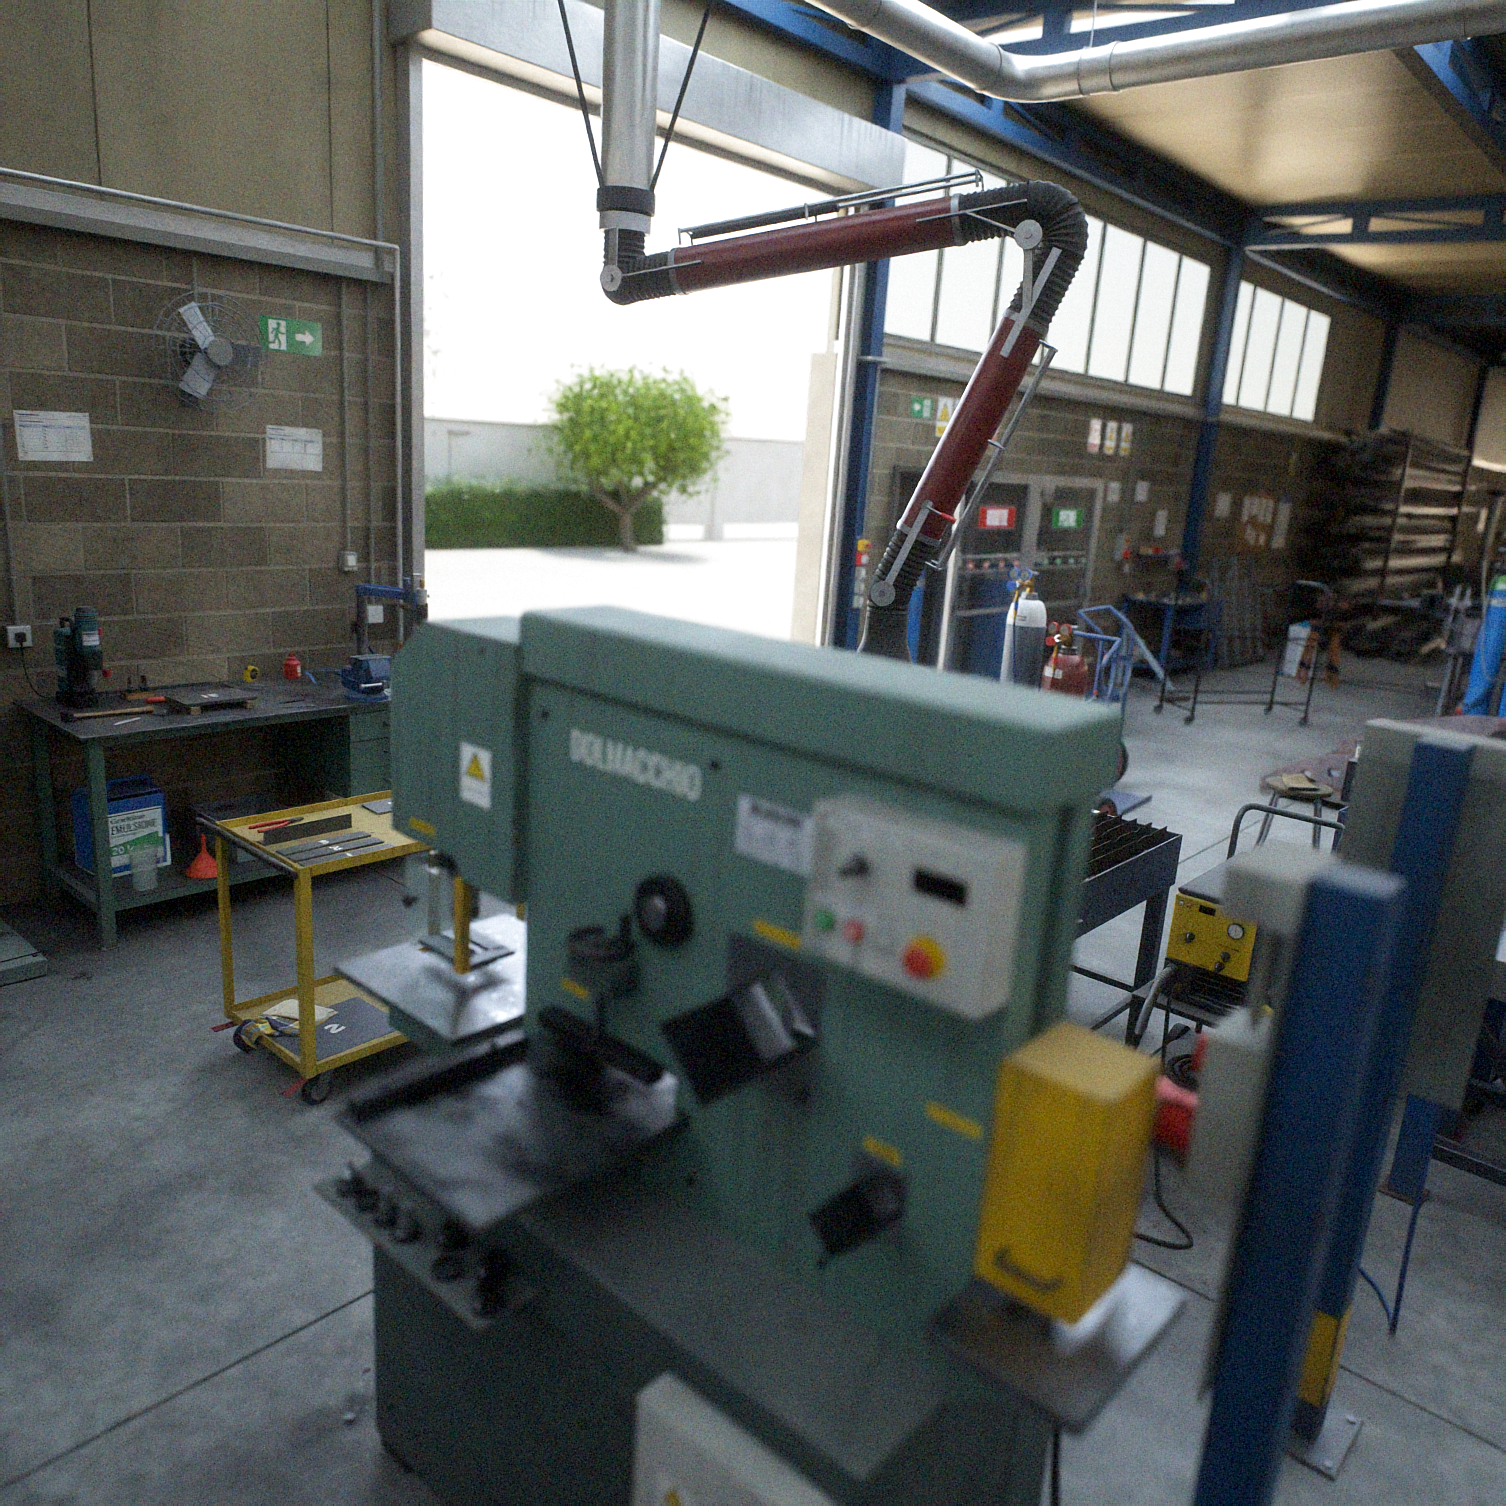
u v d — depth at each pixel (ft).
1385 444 53.028
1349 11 16.017
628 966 6.608
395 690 7.778
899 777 5.219
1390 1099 7.996
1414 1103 11.586
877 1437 5.209
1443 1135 12.980
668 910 6.315
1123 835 14.011
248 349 16.446
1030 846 4.891
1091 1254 4.963
